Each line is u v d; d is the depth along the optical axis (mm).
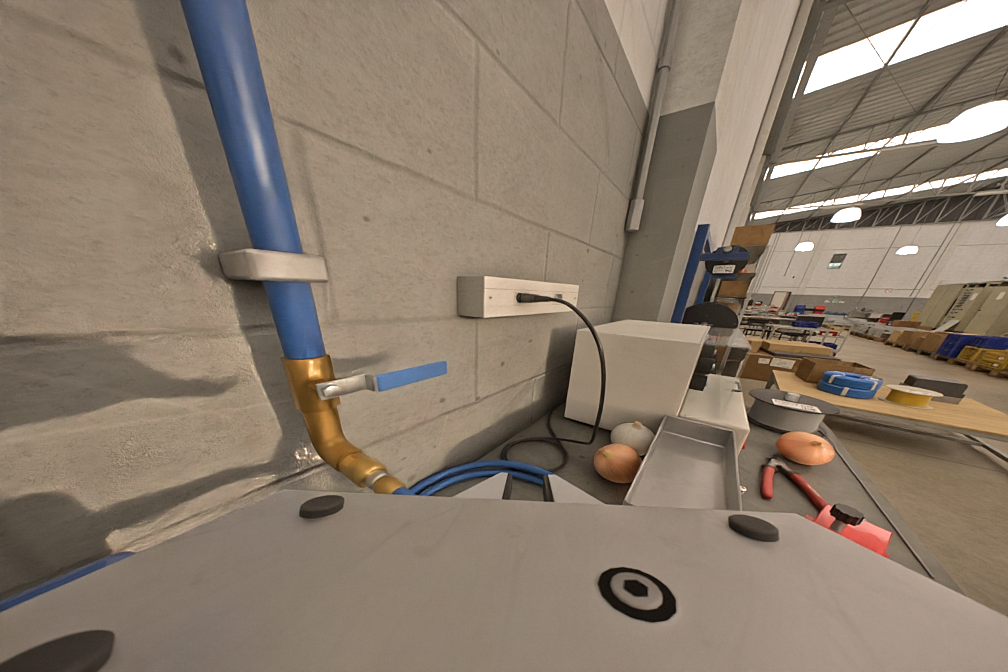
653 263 883
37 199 146
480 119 345
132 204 169
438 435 445
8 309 148
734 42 691
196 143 181
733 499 341
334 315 275
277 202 174
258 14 187
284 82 205
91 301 167
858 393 2113
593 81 513
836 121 7408
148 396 195
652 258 880
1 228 141
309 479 300
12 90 134
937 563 346
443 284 370
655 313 922
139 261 176
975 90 6502
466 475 461
